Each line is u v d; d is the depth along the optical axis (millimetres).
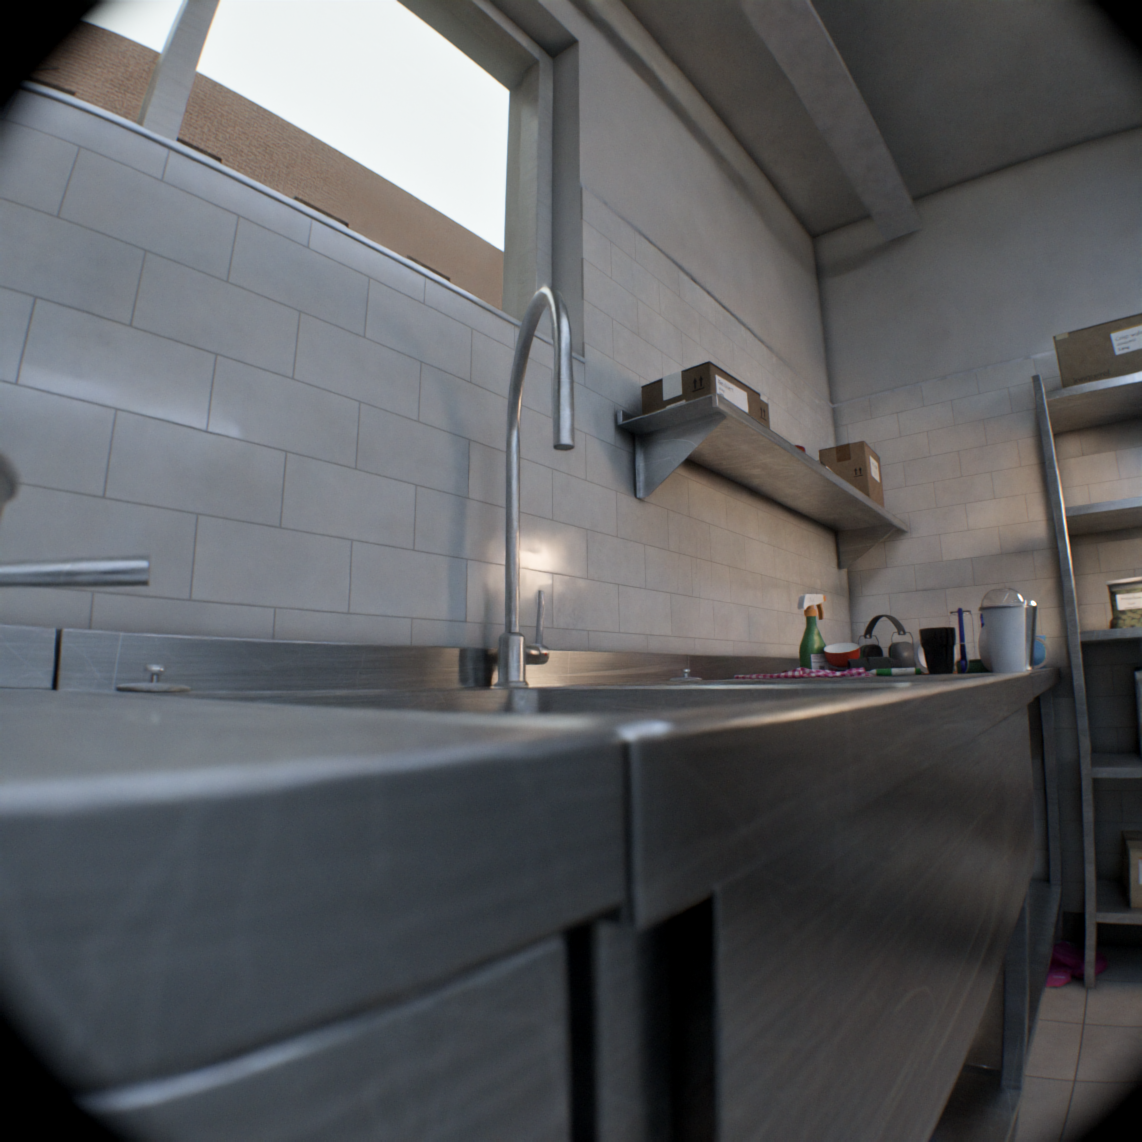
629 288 1509
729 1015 187
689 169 1878
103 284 652
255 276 798
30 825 65
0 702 256
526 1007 132
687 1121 225
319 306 869
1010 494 2193
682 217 1794
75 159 627
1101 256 2066
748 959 199
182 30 811
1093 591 1997
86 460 629
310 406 845
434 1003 115
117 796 73
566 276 1401
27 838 64
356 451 893
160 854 76
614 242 1483
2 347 570
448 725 171
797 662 1976
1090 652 1982
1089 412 1920
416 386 987
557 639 1169
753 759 203
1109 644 1949
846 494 1959
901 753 341
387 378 947
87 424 632
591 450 1317
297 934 88
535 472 1177
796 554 2128
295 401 828
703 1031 237
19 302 584
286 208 840
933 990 384
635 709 830
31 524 583
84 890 68
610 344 1418
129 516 659
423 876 106
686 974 231
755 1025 199
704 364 1339
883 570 2441
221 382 753
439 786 111
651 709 815
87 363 636
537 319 956
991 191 2325
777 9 1549
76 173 629
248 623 750
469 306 1095
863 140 2002
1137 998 1441
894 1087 310
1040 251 2199
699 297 1796
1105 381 1743
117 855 72
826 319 2710
